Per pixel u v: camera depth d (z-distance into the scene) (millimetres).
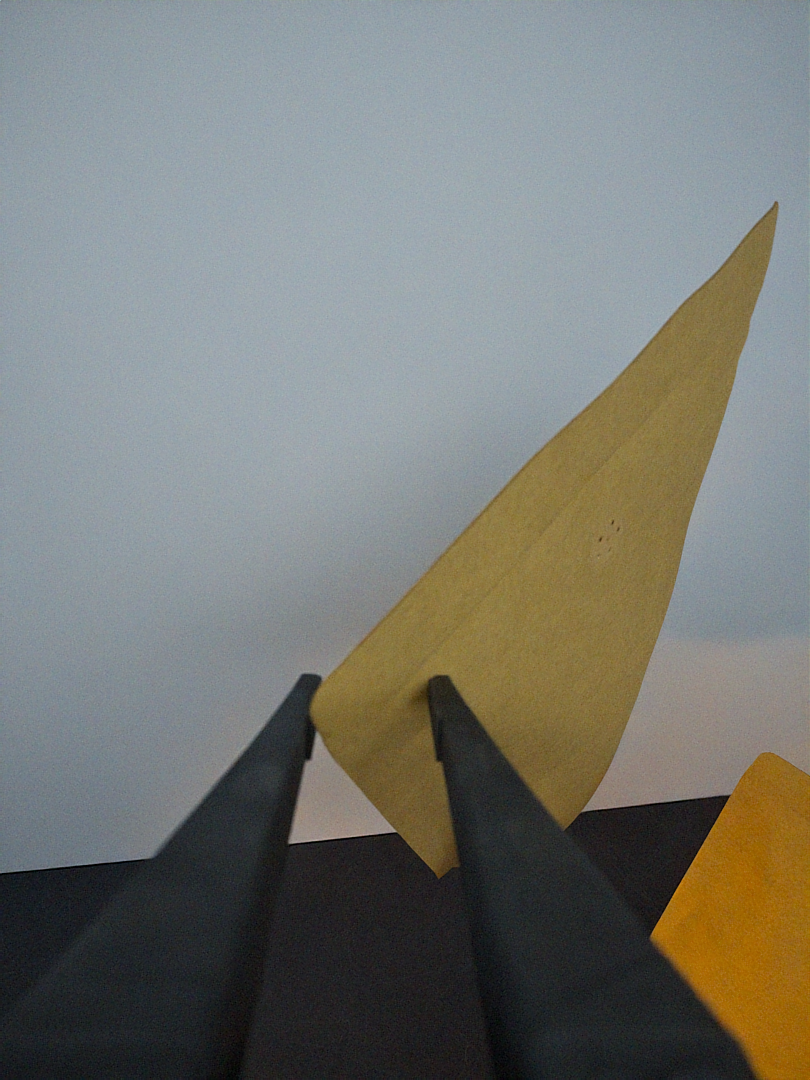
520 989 66
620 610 244
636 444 194
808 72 281
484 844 90
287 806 108
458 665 169
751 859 400
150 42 246
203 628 440
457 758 117
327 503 390
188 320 312
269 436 357
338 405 351
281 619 444
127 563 397
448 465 384
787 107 289
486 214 301
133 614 423
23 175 267
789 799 368
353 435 363
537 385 359
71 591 405
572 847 90
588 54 267
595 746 292
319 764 557
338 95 264
